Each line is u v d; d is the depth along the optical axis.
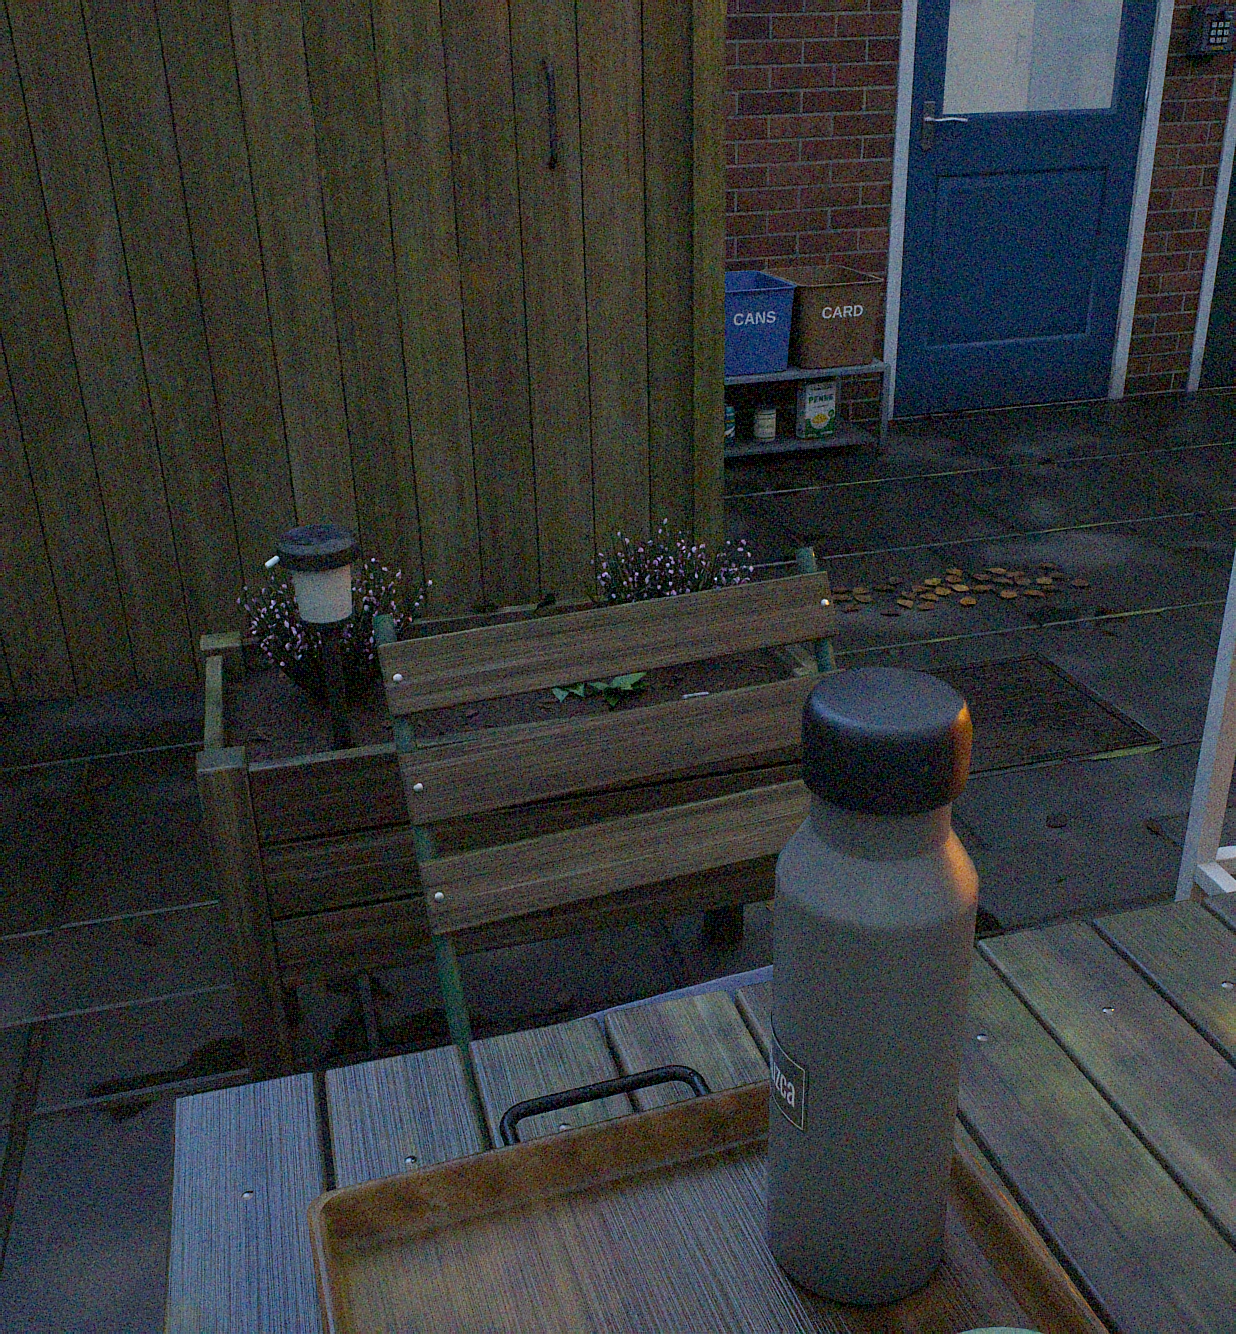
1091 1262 0.614
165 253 2.479
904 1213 0.564
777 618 1.229
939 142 4.607
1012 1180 0.661
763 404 4.820
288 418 2.641
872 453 4.555
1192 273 5.067
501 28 2.427
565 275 2.626
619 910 1.592
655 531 2.877
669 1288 0.597
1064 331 5.033
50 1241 1.573
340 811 1.442
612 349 2.702
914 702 0.498
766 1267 0.607
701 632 1.204
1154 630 3.129
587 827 1.158
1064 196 4.812
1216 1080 0.720
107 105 2.364
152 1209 1.613
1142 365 5.167
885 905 0.502
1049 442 4.630
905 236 4.709
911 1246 0.574
